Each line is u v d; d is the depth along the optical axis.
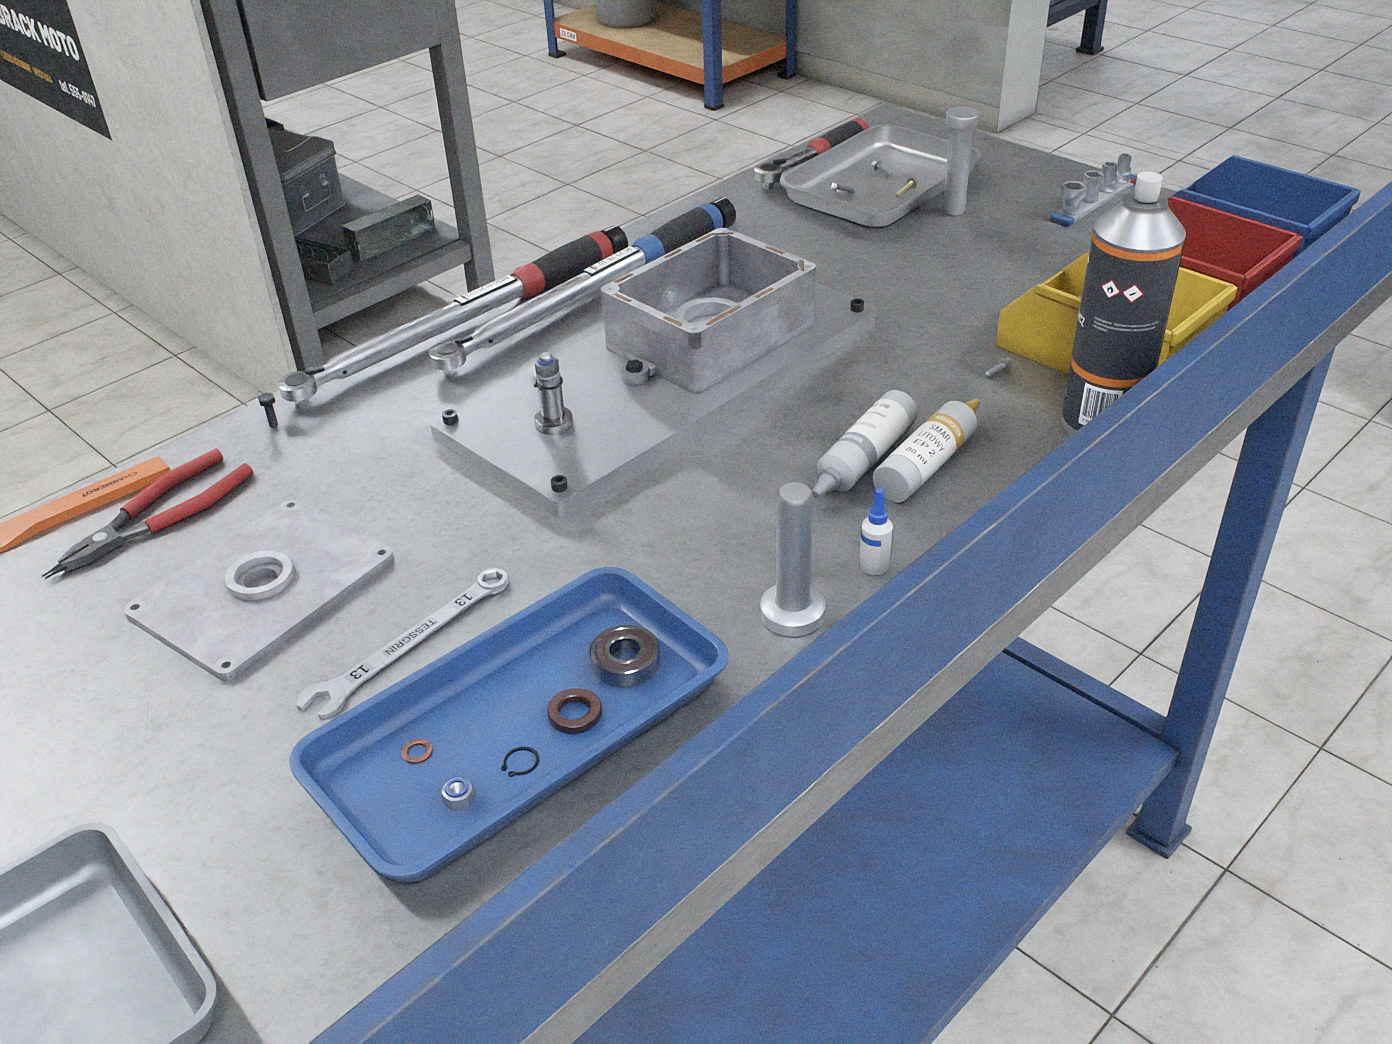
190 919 0.744
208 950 0.728
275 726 0.858
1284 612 2.201
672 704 0.830
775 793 0.770
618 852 0.666
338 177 3.081
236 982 0.712
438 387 1.174
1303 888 1.778
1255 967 1.688
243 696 0.881
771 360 1.159
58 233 3.346
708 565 0.969
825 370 1.173
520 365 1.199
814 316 1.217
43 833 0.796
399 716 0.852
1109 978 1.684
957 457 1.063
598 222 3.451
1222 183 1.340
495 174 3.715
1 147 3.344
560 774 0.785
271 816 0.800
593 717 0.840
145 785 0.823
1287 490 1.465
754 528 1.001
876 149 1.543
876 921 1.532
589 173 3.697
